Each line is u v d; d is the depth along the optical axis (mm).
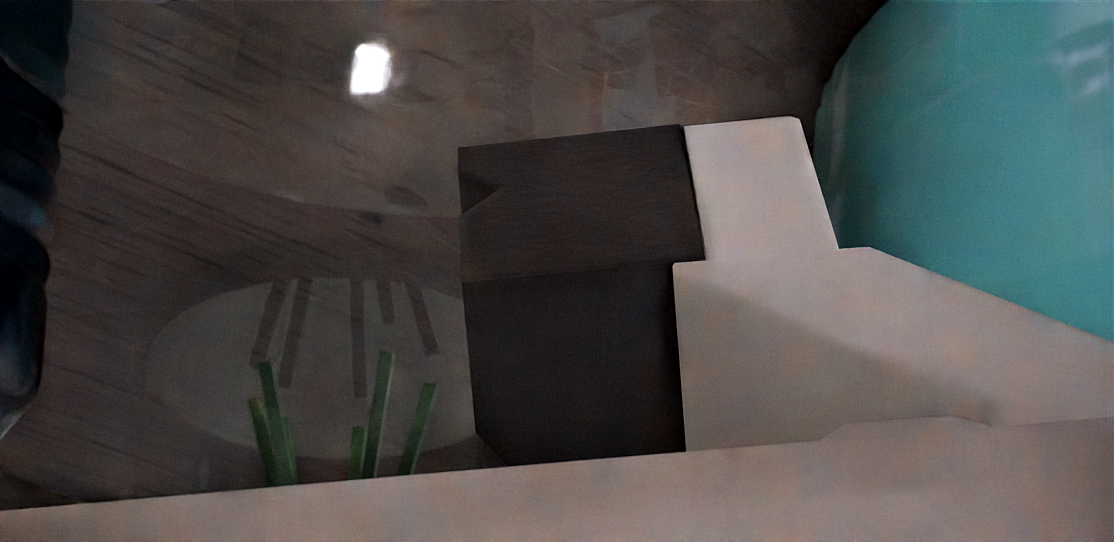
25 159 495
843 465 88
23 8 508
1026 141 500
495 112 578
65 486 707
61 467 699
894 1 545
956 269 498
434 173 596
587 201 129
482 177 132
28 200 493
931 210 510
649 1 548
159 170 594
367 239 616
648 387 124
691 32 556
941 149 514
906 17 538
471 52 561
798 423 117
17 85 500
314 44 559
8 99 499
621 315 123
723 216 126
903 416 111
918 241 509
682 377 124
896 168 524
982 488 85
